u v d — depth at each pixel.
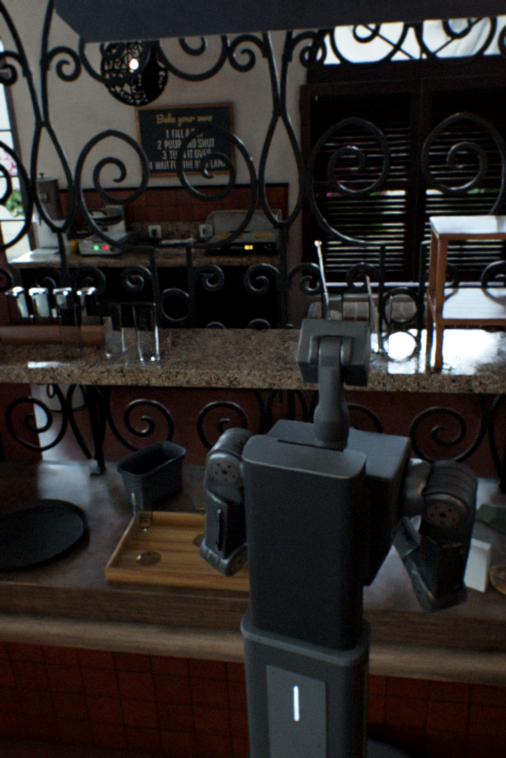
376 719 1.793
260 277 2.038
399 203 4.321
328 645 1.167
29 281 4.361
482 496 2.073
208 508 1.449
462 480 1.186
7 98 4.629
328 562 1.103
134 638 1.748
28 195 2.059
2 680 1.969
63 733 2.011
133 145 1.952
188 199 4.546
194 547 1.886
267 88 4.219
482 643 1.623
